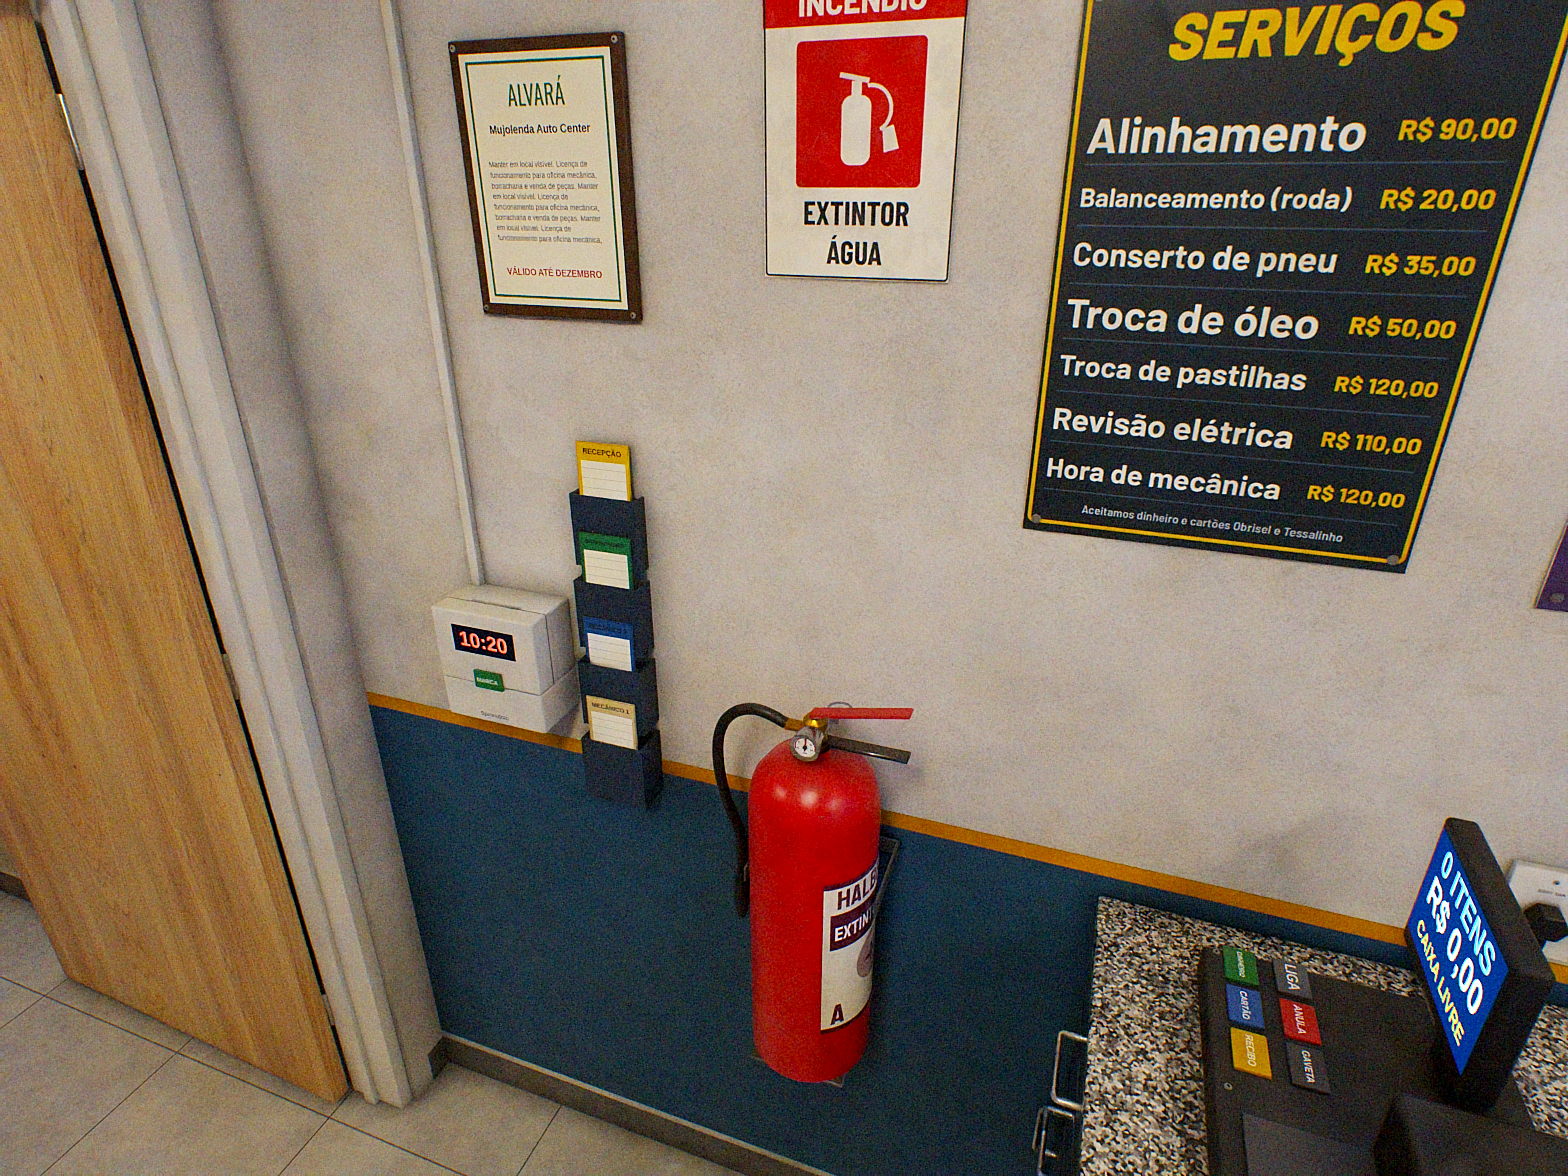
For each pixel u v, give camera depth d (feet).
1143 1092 3.214
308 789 5.246
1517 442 2.893
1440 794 3.409
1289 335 2.992
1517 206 2.660
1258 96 2.774
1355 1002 3.383
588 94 3.471
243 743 5.226
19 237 4.121
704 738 4.592
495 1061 6.472
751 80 3.281
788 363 3.653
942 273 3.298
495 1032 6.331
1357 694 3.373
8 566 5.268
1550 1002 3.570
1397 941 3.696
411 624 5.023
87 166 3.990
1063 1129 4.275
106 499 4.641
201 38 3.918
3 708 5.989
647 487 4.123
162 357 4.233
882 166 3.228
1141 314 3.123
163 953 6.503
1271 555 3.281
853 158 3.252
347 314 4.340
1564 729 3.172
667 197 3.561
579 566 4.442
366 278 4.219
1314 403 3.044
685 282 3.673
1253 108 2.790
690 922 5.167
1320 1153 2.847
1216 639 3.479
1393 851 3.559
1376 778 3.471
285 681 4.927
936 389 3.483
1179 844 3.878
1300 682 3.430
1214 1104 3.023
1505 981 2.580
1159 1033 3.434
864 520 3.806
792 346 3.619
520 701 4.489
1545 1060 3.324
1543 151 2.599
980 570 3.710
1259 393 3.090
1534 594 3.042
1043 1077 4.676
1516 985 2.545
